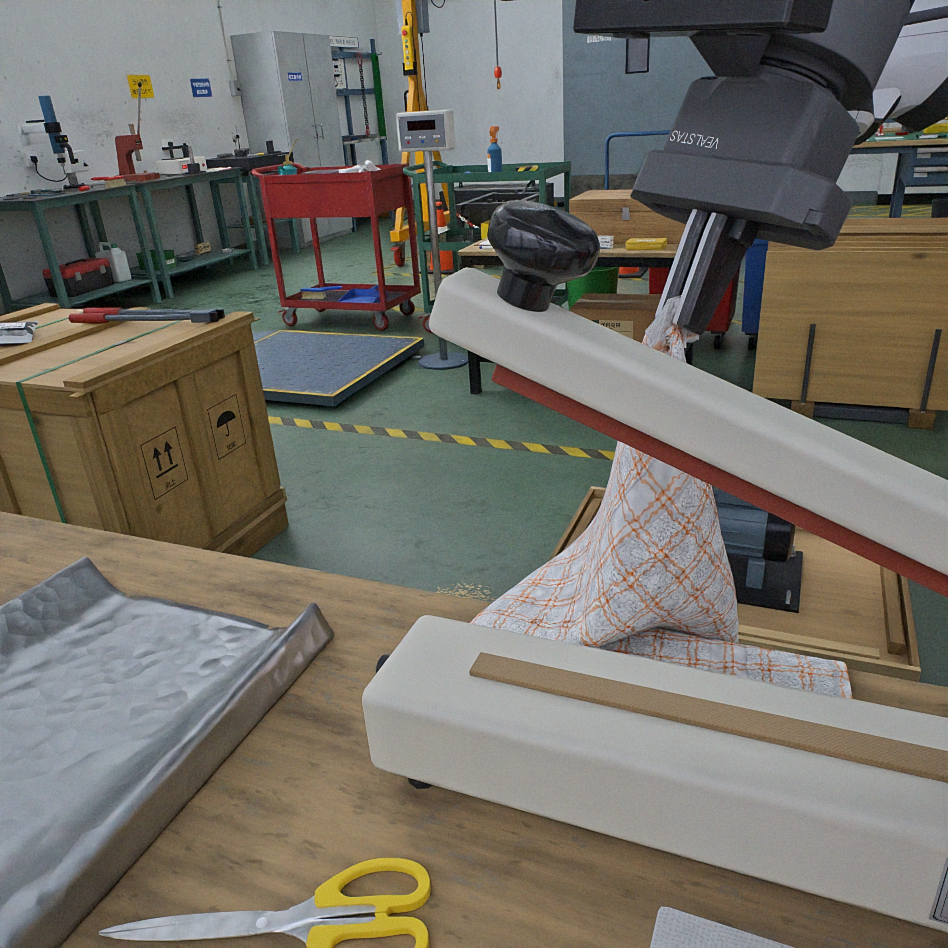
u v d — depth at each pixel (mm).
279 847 425
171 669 559
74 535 764
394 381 3698
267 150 6739
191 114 6491
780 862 368
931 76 629
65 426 1792
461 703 422
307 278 6091
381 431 3139
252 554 2322
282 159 6706
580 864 404
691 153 418
